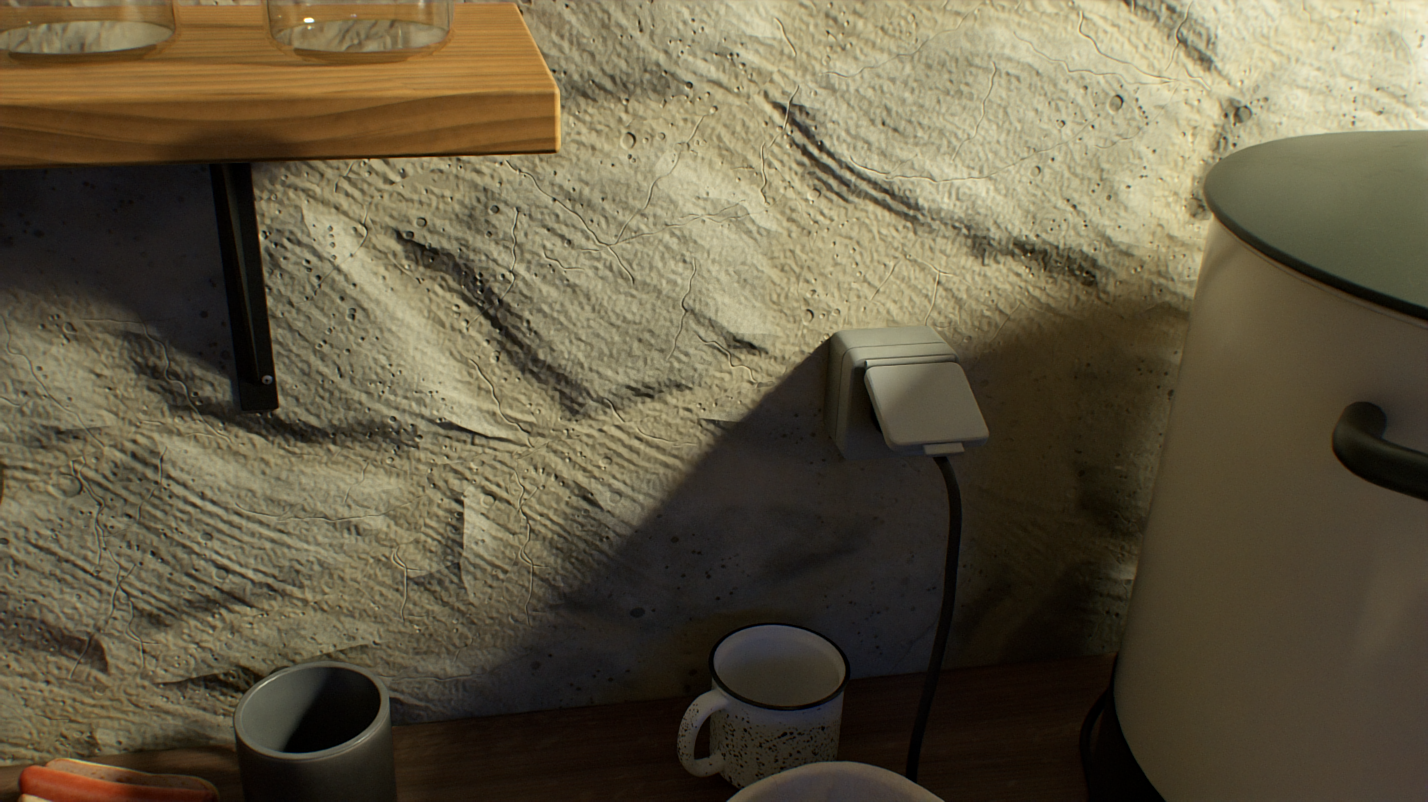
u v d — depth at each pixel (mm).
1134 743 755
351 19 662
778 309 830
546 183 767
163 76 538
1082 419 909
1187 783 704
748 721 829
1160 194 844
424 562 863
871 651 965
